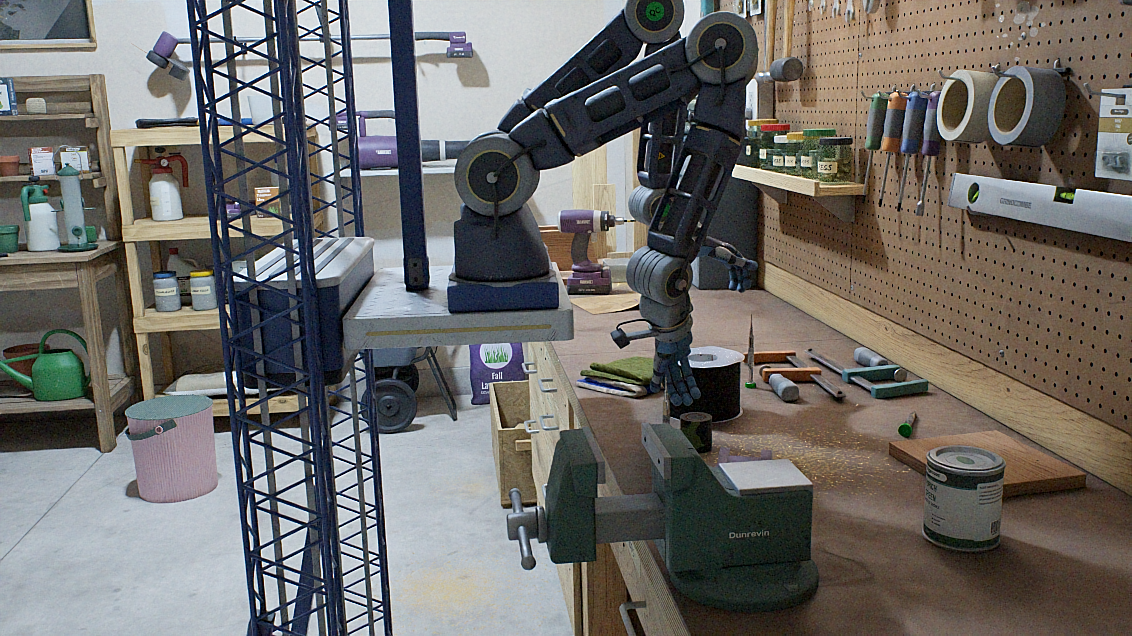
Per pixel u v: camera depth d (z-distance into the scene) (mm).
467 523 3458
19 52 4438
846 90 2112
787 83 2465
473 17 4644
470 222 1426
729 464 1116
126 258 4635
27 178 4332
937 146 1670
